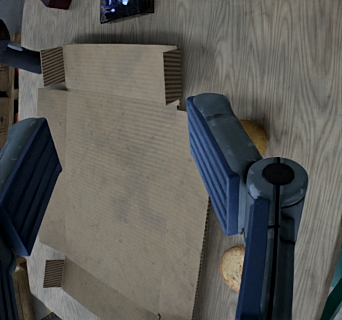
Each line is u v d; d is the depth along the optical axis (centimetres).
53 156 12.6
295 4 40.4
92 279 73.2
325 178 41.2
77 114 69.3
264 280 6.5
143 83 56.7
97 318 75.8
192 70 51.7
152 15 55.0
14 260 9.9
